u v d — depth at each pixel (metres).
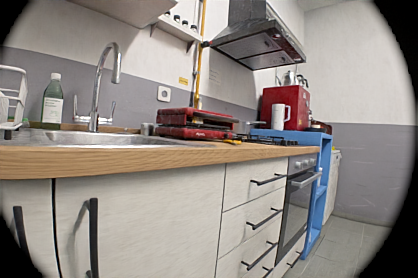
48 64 0.664
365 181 1.966
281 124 1.554
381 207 1.804
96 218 0.248
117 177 0.311
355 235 1.639
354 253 1.326
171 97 1.098
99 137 0.670
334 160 1.766
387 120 1.844
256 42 1.176
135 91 0.938
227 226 0.551
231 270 0.588
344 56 2.192
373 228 1.743
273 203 0.789
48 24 0.644
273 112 1.586
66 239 0.254
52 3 0.640
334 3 2.242
